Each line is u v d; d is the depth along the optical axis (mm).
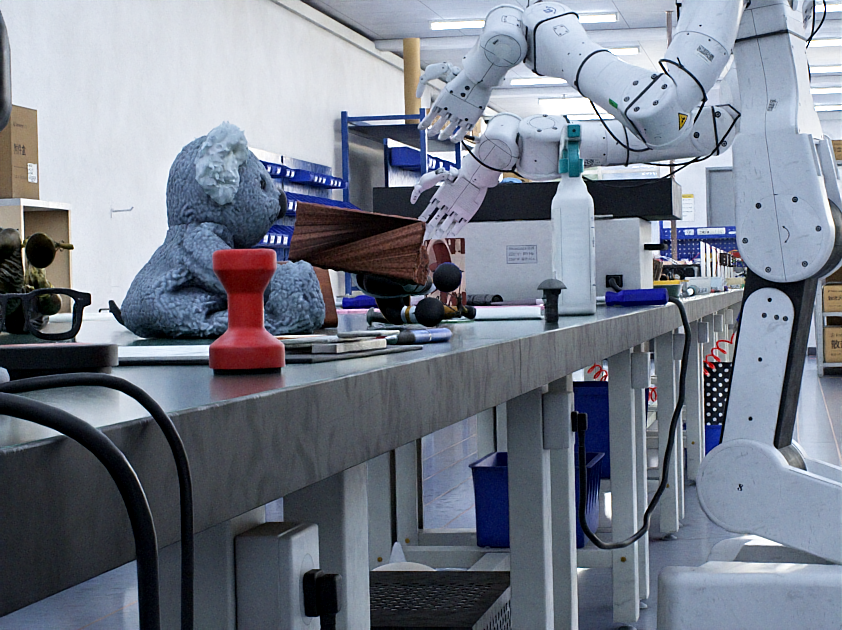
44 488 589
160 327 1857
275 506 8123
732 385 3462
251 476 813
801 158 3375
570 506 3575
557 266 2685
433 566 5063
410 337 1486
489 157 3638
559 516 3564
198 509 740
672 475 6747
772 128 3394
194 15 10823
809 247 3373
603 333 2341
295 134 12986
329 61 13996
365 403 1032
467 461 10006
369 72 15330
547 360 1801
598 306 3717
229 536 1425
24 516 573
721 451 3436
